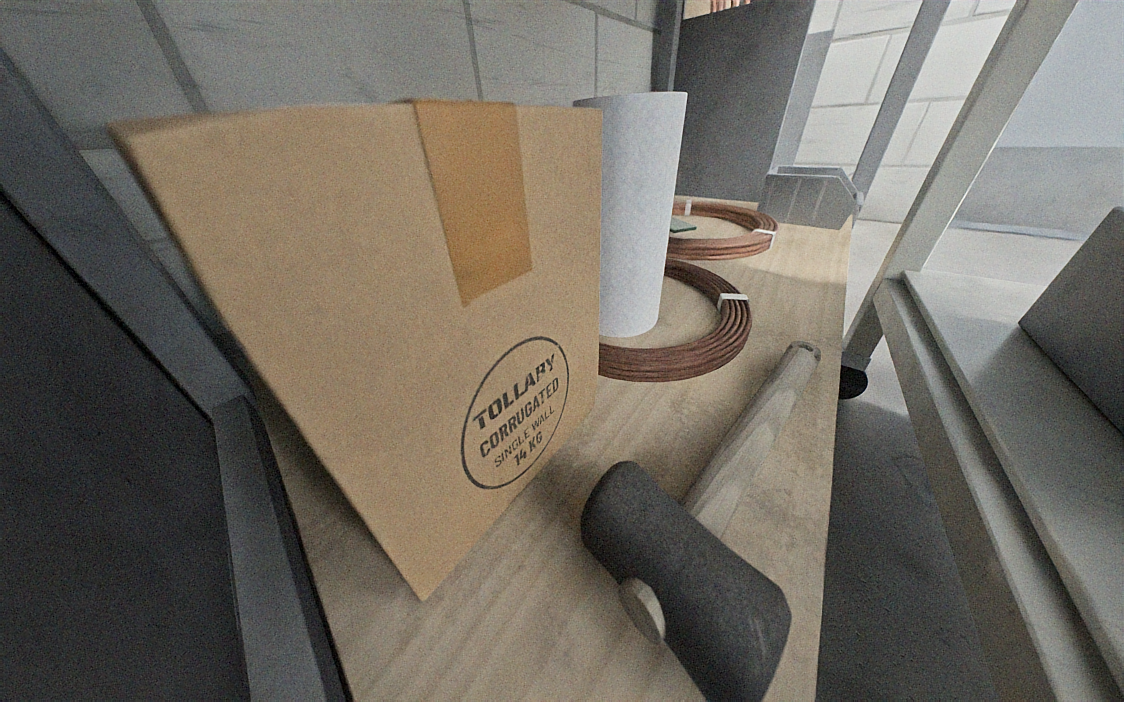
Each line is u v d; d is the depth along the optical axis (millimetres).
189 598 185
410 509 150
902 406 516
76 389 194
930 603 311
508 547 202
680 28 940
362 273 104
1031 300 334
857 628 299
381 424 125
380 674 157
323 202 91
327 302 99
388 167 101
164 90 311
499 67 582
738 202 970
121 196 310
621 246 333
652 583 143
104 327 265
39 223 246
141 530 180
